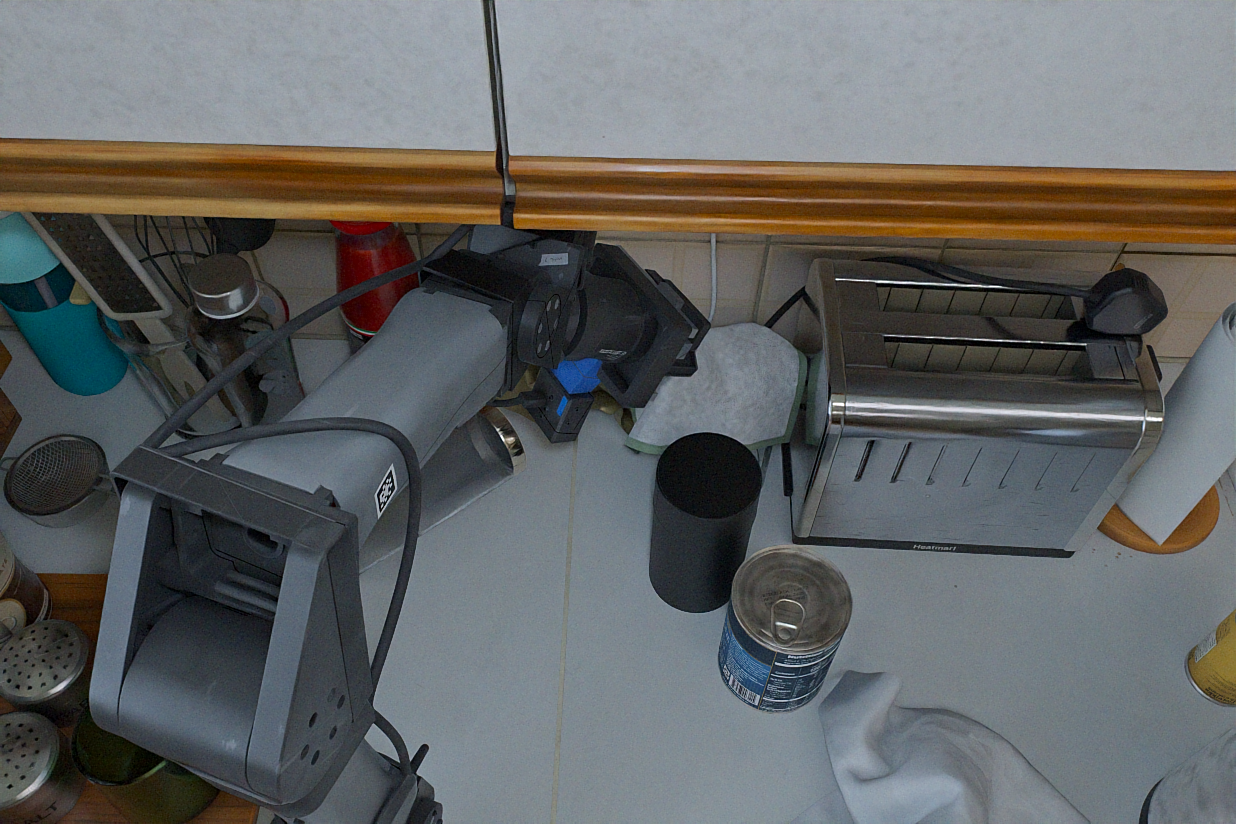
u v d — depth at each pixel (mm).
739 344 831
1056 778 782
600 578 881
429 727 801
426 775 779
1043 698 820
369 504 438
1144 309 758
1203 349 778
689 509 749
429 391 480
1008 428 753
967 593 876
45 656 758
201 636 408
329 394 462
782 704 795
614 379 723
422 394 476
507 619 857
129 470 390
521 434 972
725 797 771
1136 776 784
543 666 833
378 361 488
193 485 389
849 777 739
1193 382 789
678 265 952
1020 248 924
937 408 751
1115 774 785
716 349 836
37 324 903
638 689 822
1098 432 751
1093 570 891
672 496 756
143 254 959
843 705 780
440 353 501
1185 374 802
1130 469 778
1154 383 755
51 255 867
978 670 834
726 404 831
